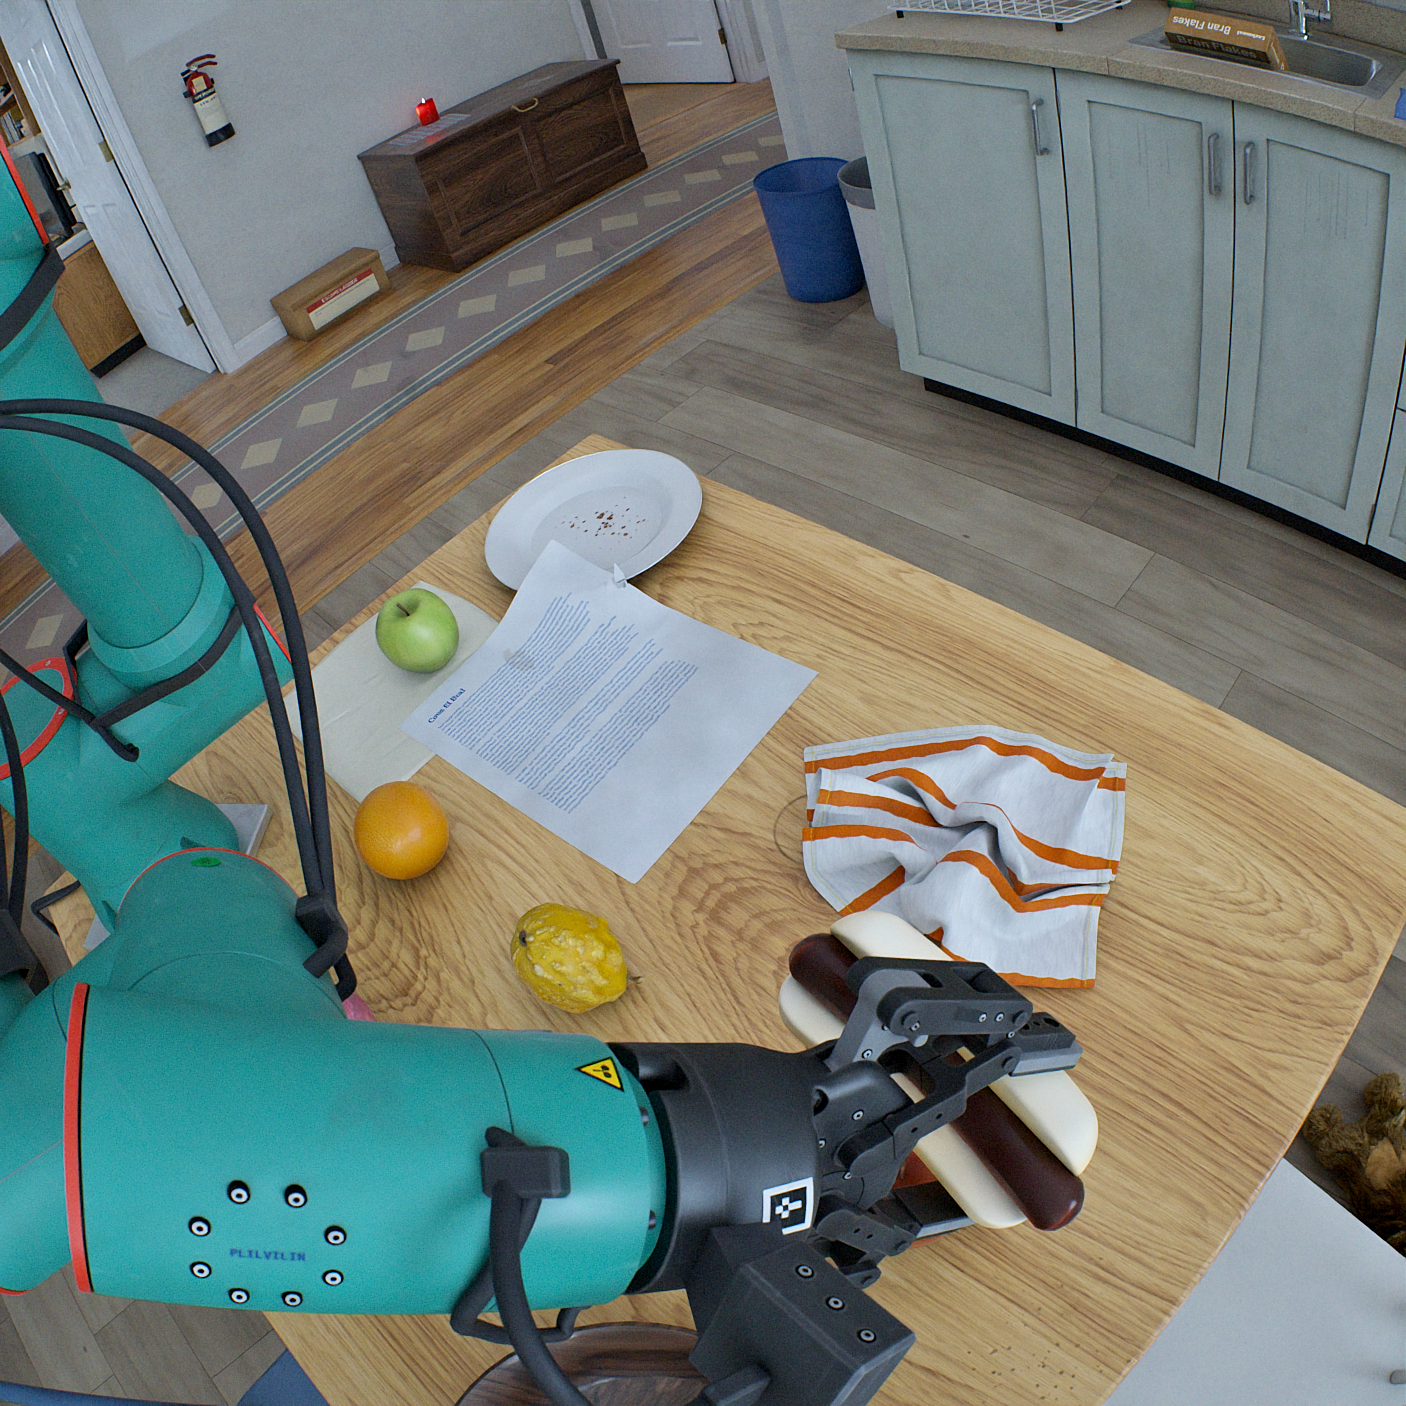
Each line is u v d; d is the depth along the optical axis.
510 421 2.634
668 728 0.774
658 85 4.931
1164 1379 0.588
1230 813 0.607
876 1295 0.466
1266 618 1.625
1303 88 1.108
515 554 0.942
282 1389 0.721
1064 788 0.654
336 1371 0.481
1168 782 0.637
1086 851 0.615
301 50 3.046
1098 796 0.641
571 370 2.748
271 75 3.020
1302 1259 0.615
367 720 0.859
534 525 0.980
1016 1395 0.405
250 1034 0.205
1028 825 0.643
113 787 0.643
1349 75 1.282
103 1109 0.168
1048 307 1.777
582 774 0.763
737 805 0.713
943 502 2.021
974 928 0.583
